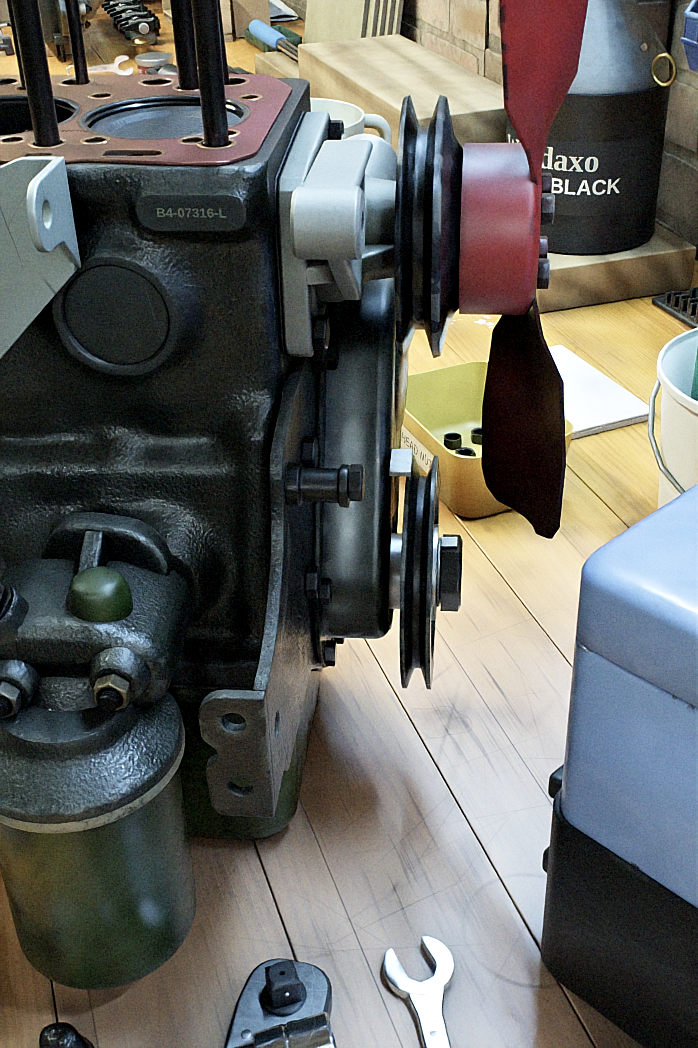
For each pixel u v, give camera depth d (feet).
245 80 1.796
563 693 2.377
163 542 1.662
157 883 1.666
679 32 4.168
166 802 1.631
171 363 1.596
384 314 1.880
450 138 1.568
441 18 6.034
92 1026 1.790
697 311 3.761
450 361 3.655
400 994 1.807
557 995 1.811
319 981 1.777
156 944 1.715
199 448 1.674
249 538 1.691
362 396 1.873
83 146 1.521
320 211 1.369
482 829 2.088
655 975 1.636
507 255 1.564
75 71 1.790
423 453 2.961
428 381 3.178
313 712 2.238
